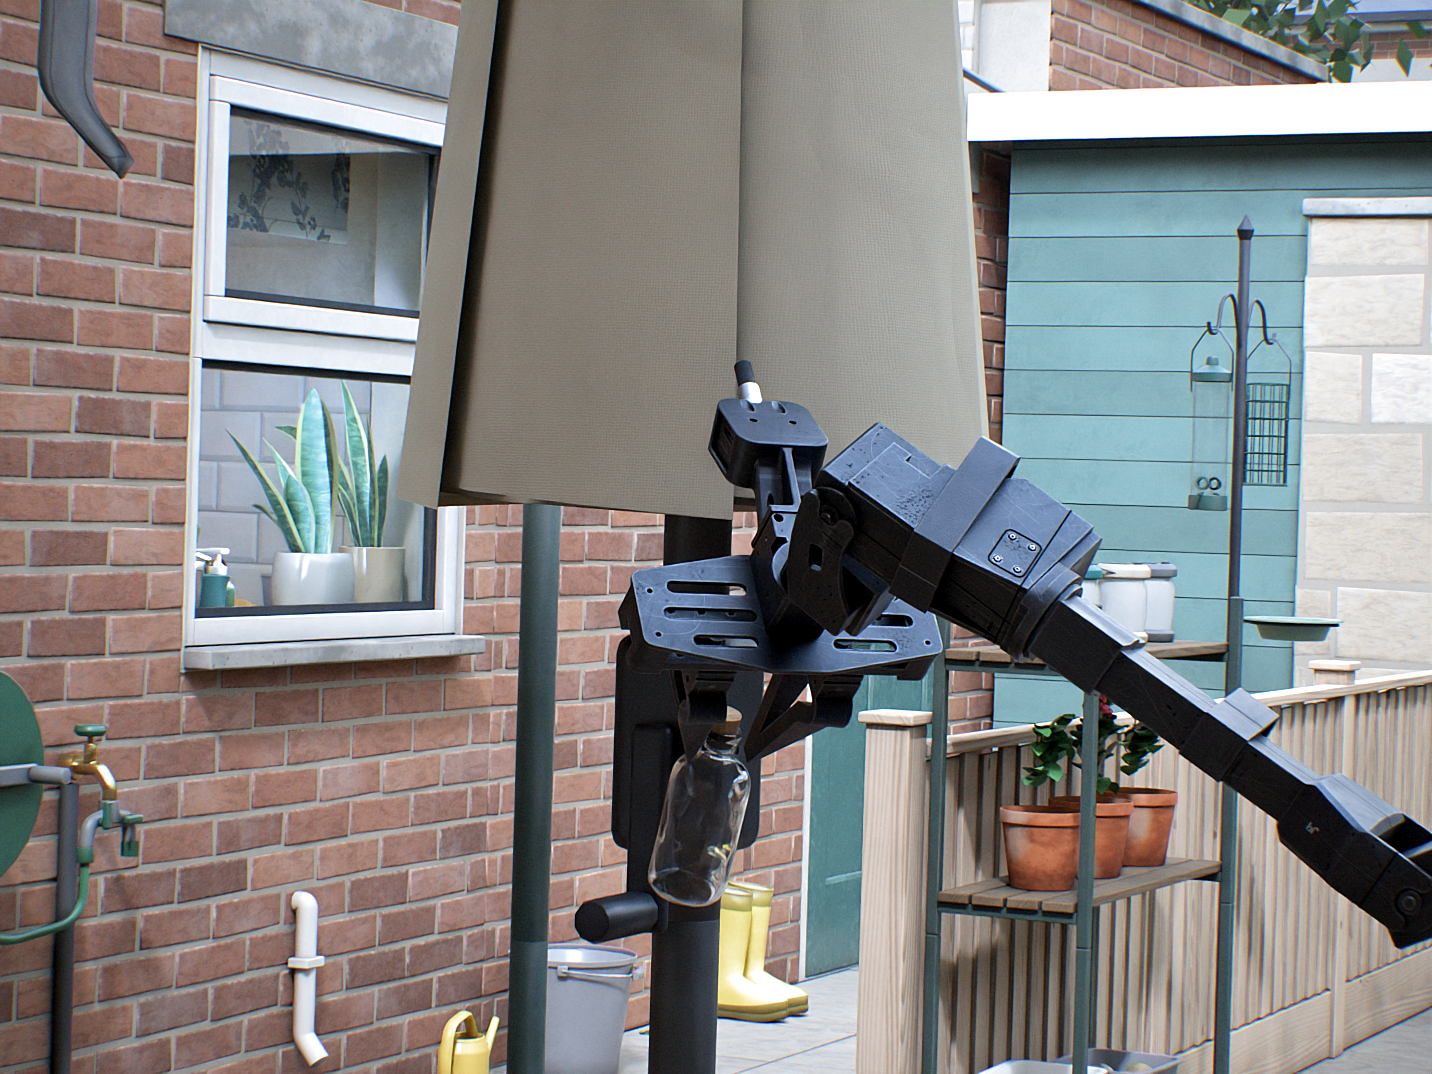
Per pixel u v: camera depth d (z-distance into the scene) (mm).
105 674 5769
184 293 5939
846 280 1710
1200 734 1422
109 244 5743
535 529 4216
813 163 1708
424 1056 6762
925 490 1474
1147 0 10356
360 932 6531
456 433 1762
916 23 1753
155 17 5839
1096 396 9134
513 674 7037
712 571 1574
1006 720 9251
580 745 7313
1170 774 6379
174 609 5950
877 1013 5258
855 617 1519
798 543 1499
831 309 1705
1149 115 8881
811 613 1518
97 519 5737
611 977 6876
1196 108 8824
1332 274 8789
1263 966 6998
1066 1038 5954
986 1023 5621
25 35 5520
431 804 6754
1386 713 7826
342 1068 6495
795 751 8308
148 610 5880
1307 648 8816
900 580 1476
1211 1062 6700
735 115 1694
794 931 8334
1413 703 8045
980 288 9301
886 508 1461
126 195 5778
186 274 5945
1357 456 8757
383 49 6487
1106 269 9123
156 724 5909
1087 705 5168
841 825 8593
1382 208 8703
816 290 1703
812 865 8415
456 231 1772
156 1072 5943
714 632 1552
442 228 1796
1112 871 5519
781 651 1558
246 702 6155
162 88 5867
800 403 1695
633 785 1799
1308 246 8817
